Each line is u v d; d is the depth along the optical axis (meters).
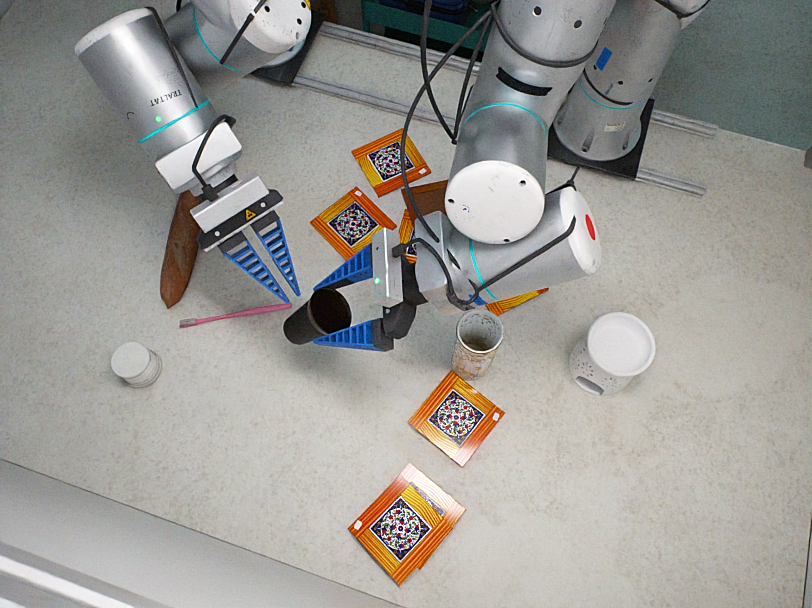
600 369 0.957
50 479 0.932
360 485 0.968
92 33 0.682
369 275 0.852
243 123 1.205
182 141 0.735
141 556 0.483
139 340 1.050
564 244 0.657
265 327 1.059
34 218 1.131
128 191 1.151
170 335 1.053
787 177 1.166
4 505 0.492
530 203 0.625
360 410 1.009
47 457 0.981
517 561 0.930
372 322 0.801
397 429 0.999
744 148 1.188
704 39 1.637
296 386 1.023
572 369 1.015
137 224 1.127
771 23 1.543
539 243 0.668
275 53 0.730
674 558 0.932
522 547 0.937
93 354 1.041
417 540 0.924
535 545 0.938
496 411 1.000
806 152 1.180
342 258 1.104
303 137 1.194
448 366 1.035
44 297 1.077
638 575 0.924
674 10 0.837
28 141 1.189
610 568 0.927
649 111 1.185
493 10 0.631
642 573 0.925
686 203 1.146
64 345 1.046
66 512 0.593
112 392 1.018
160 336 1.052
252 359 1.039
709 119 1.876
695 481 0.971
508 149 0.624
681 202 1.146
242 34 0.698
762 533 0.945
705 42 1.644
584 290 1.084
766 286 1.088
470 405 1.003
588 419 1.005
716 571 0.926
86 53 0.694
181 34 0.743
